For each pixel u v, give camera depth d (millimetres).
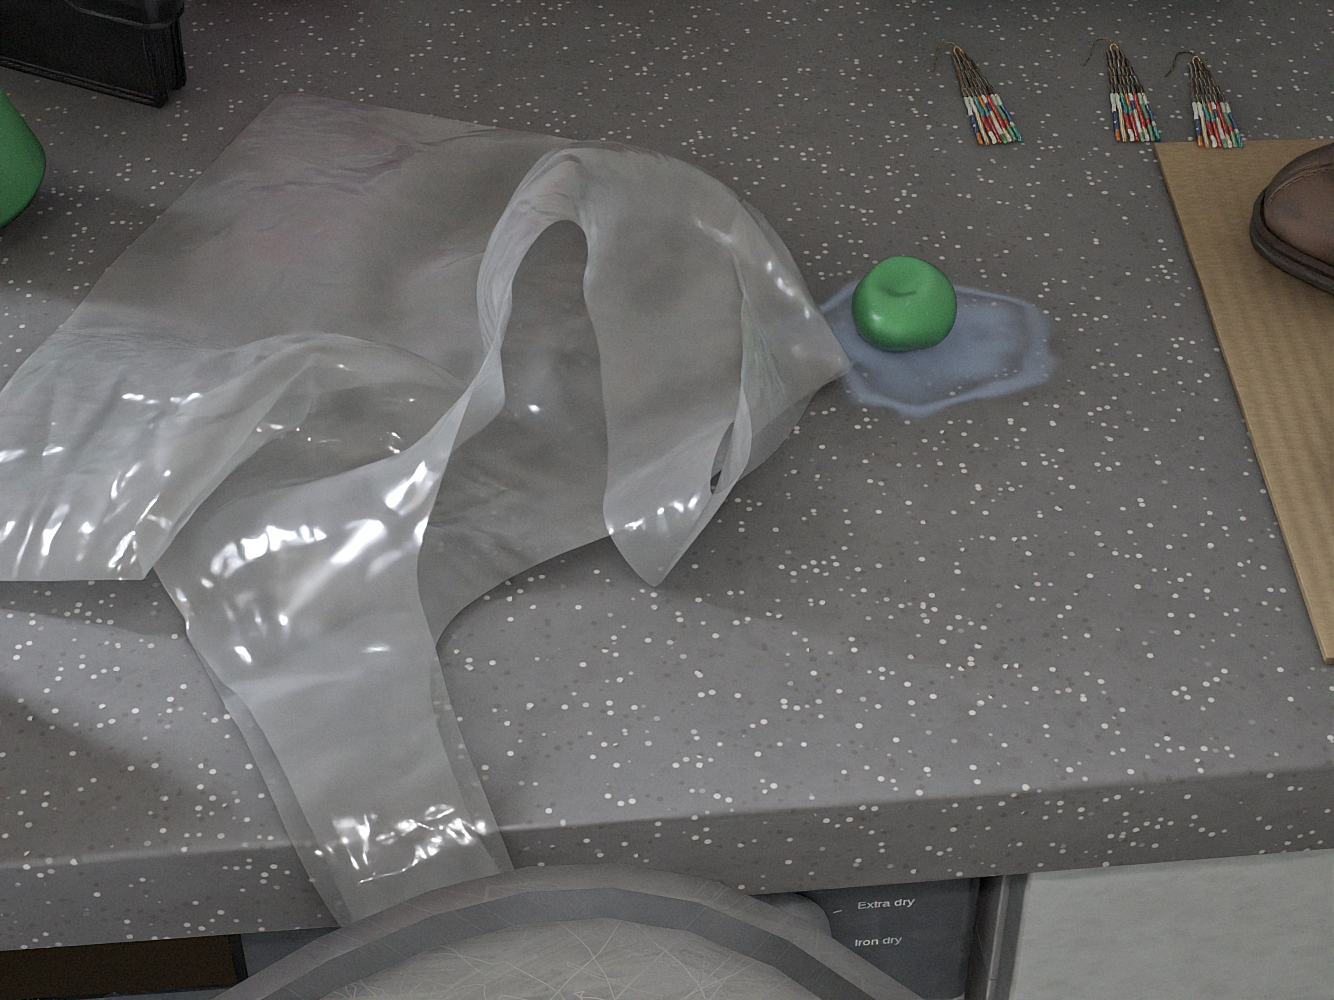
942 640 743
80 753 710
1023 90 965
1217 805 712
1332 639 738
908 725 717
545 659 737
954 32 996
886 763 706
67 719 720
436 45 990
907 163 928
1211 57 982
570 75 973
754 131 944
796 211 905
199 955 815
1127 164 927
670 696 726
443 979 212
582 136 942
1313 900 811
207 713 721
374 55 985
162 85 949
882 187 916
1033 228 897
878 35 995
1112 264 881
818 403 824
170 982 823
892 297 829
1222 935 819
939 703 723
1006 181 919
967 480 796
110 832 688
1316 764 706
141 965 815
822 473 798
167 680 731
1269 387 825
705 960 214
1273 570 764
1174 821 714
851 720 719
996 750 710
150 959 814
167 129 946
